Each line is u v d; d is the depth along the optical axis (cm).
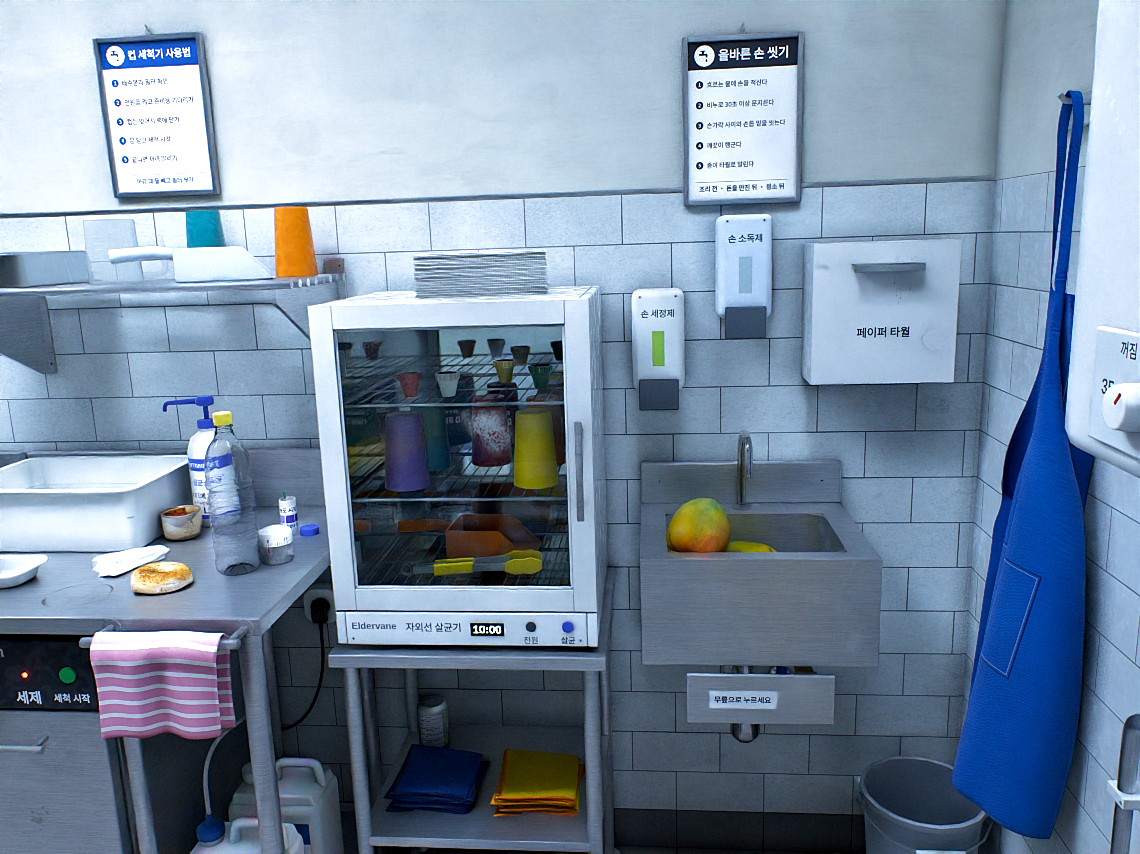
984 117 172.4
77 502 170.4
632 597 198.8
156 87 184.3
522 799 173.3
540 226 184.1
